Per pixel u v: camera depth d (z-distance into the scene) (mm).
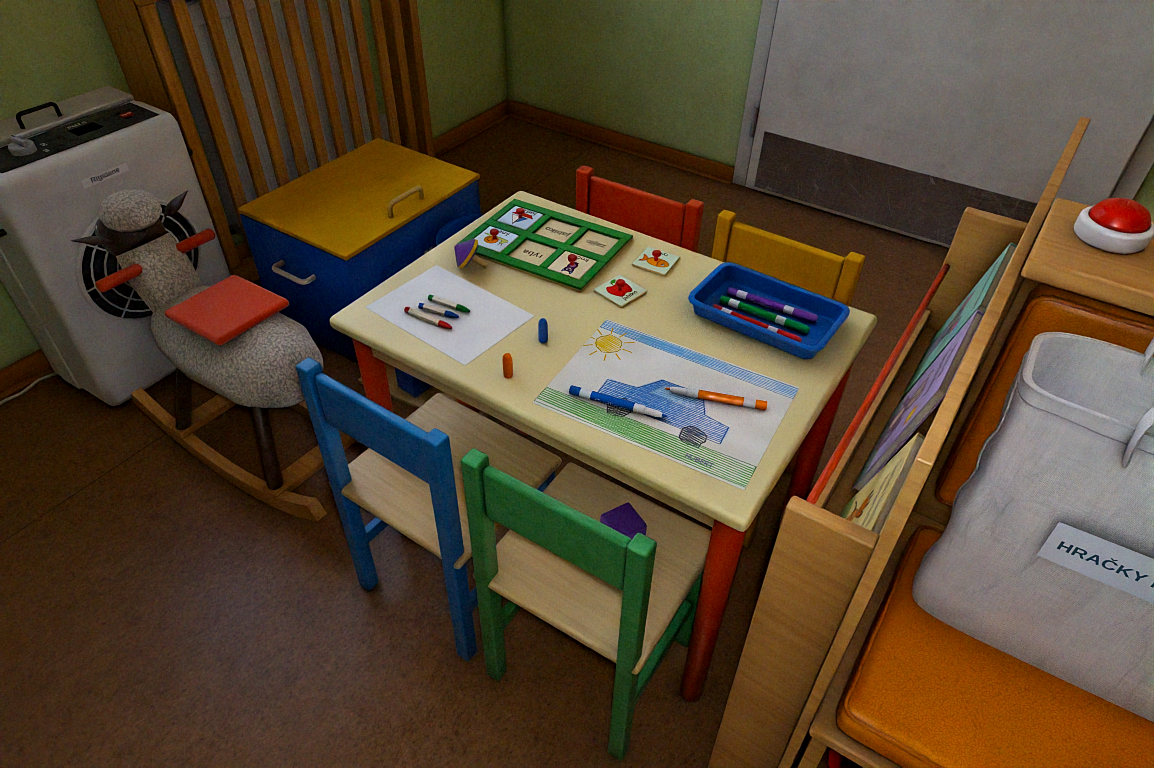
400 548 1471
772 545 1490
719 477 953
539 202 1433
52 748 1200
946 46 1974
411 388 1740
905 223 2278
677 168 2600
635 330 1161
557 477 1238
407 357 1112
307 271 1743
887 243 2282
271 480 1467
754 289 1233
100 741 1208
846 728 808
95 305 1565
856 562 708
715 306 1183
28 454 1630
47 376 1796
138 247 1433
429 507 1190
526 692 1270
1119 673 791
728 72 2352
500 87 2816
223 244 1872
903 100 2098
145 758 1190
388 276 1768
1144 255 737
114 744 1204
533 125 2827
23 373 1779
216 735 1215
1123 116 1856
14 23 1525
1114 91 1839
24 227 1415
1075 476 693
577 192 1515
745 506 921
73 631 1340
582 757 1197
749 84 2323
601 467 1050
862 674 833
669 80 2473
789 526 731
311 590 1403
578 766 1187
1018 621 817
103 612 1367
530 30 2658
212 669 1293
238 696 1260
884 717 796
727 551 984
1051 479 703
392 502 1196
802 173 2367
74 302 1539
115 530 1493
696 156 2560
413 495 1206
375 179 1869
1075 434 670
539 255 1297
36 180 1400
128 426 1693
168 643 1325
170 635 1336
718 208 2416
